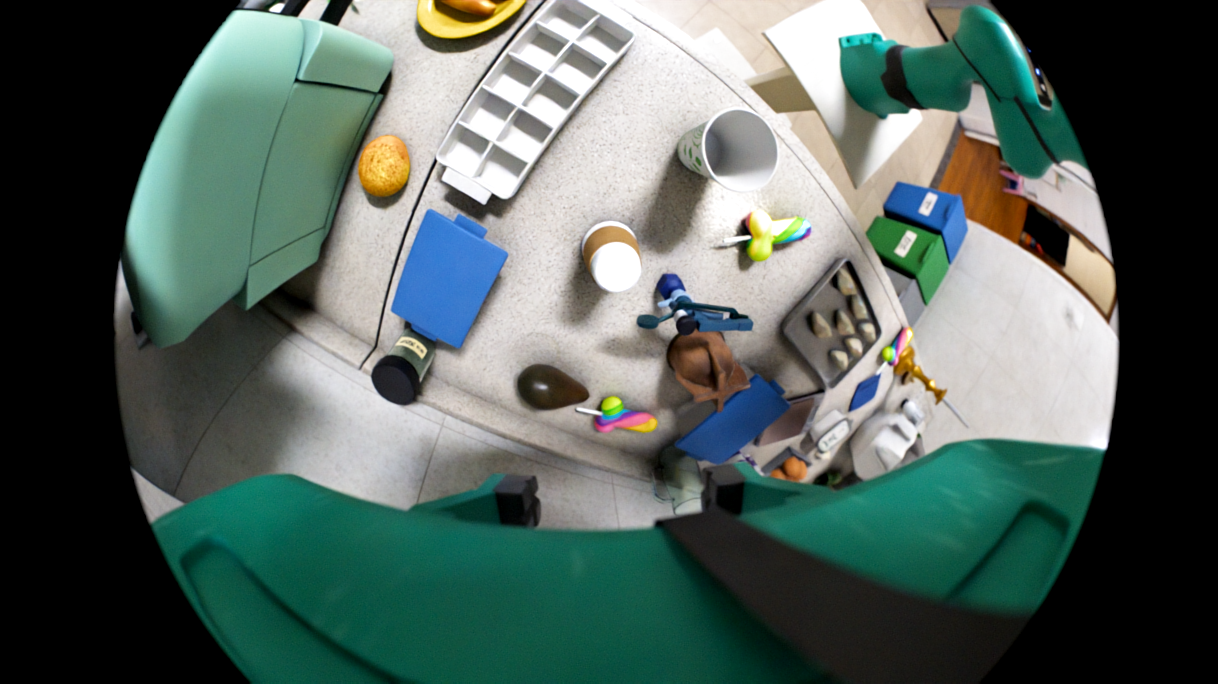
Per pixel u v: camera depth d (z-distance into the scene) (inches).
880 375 23.24
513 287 15.17
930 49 4.88
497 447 17.17
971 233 32.89
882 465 22.56
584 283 15.58
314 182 7.96
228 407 6.16
